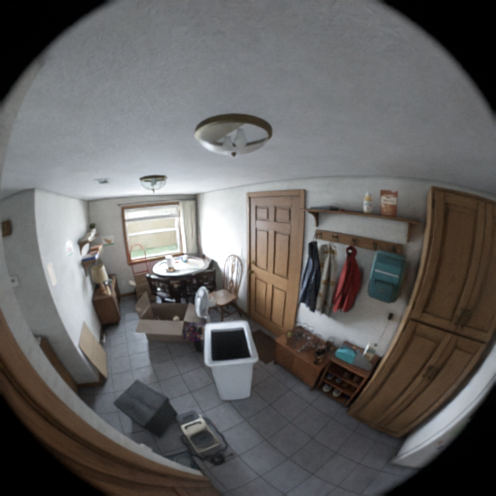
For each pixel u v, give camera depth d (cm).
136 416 78.5
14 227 55.7
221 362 121.5
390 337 111.1
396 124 33.9
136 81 23.2
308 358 150.3
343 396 123.8
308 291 167.4
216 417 119.1
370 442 57.5
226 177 185.9
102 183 136.6
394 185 99.5
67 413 8.1
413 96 16.8
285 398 141.4
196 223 427.5
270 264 235.6
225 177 185.8
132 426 84.9
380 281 104.5
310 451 72.0
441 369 39.8
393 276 97.6
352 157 82.1
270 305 247.7
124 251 334.6
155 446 70.8
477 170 21.5
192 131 61.9
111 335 216.4
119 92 24.9
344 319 153.5
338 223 149.3
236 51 19.4
